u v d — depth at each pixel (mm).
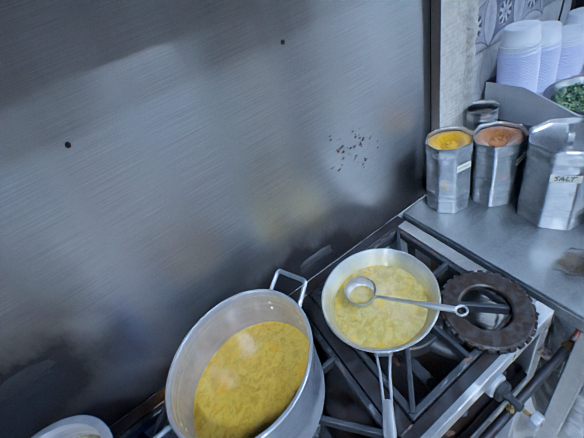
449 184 1004
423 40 939
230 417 732
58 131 583
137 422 853
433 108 1060
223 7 642
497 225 974
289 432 620
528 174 892
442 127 1041
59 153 596
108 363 815
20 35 512
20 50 518
